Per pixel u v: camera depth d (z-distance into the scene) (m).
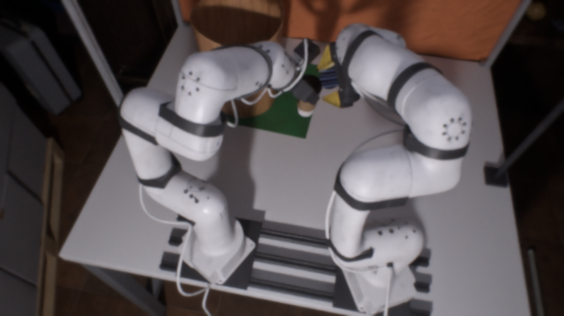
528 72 2.104
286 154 1.139
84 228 1.002
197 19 1.062
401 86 0.537
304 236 0.975
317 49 0.805
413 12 1.262
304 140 1.169
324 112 1.231
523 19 1.568
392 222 0.691
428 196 1.066
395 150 0.534
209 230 0.752
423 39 1.341
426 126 0.493
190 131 0.545
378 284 0.827
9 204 1.519
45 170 1.912
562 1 1.640
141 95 0.582
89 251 0.968
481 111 1.241
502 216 1.035
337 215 0.600
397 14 1.278
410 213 1.037
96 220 1.015
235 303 1.706
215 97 0.532
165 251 0.971
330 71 1.330
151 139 0.587
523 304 0.909
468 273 0.948
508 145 2.205
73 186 2.025
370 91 0.596
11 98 1.725
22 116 1.799
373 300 0.812
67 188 2.018
